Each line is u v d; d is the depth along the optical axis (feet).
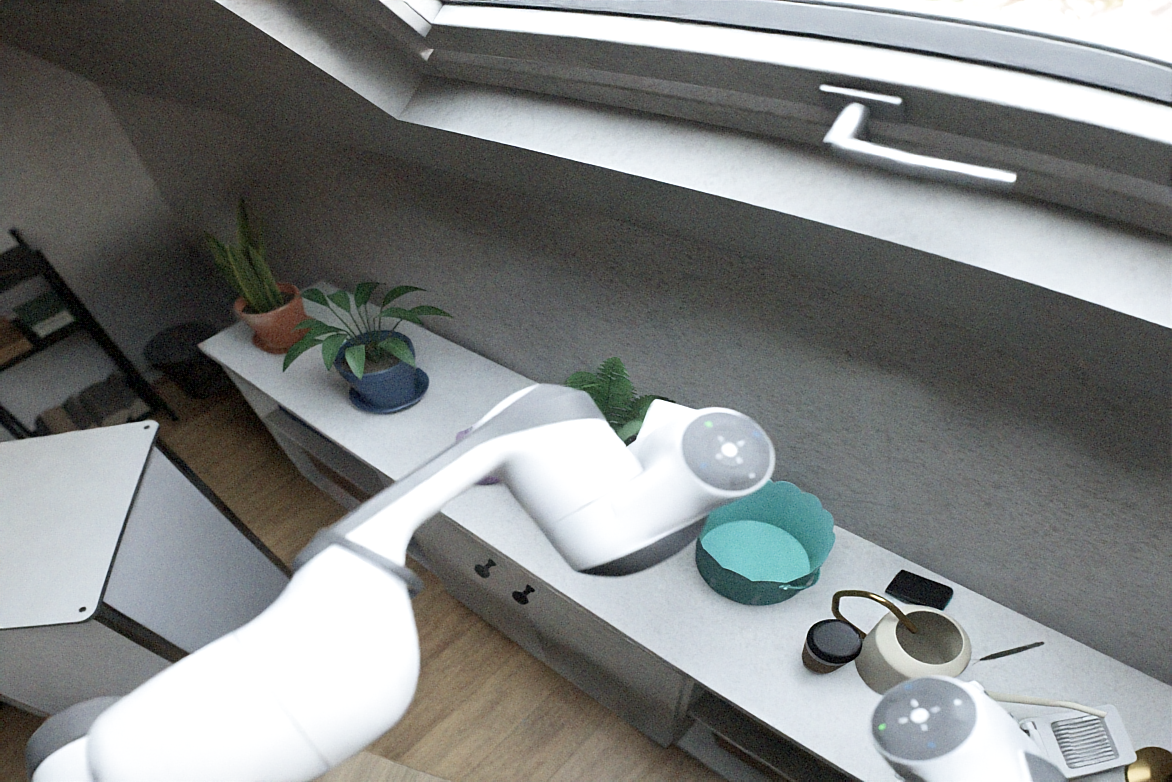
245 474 7.021
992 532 2.794
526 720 4.890
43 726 1.264
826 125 1.732
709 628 3.038
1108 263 1.487
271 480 6.924
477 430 1.574
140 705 1.081
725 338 3.054
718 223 2.319
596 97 2.222
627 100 2.138
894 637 2.533
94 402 7.356
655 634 3.039
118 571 3.108
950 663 2.425
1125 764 2.216
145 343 8.051
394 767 3.142
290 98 3.204
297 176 4.699
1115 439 2.116
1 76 5.460
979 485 2.668
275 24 2.178
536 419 1.574
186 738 1.034
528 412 1.576
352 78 2.510
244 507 6.675
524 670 5.193
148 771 0.997
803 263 2.360
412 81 2.712
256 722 1.074
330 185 4.473
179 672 1.142
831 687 2.775
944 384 2.450
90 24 3.120
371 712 1.176
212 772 1.026
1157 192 1.330
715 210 2.179
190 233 7.502
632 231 2.955
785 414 3.154
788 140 1.933
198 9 2.165
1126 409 2.020
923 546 3.160
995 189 1.391
